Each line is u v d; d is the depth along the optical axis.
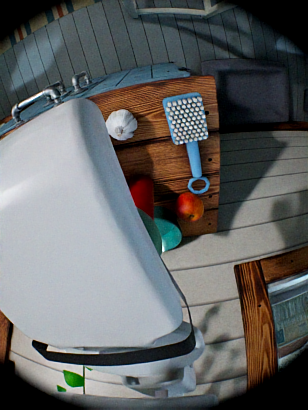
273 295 0.458
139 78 0.479
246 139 0.957
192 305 0.452
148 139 0.396
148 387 0.070
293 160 0.758
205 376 0.297
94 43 0.794
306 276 0.405
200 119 0.328
